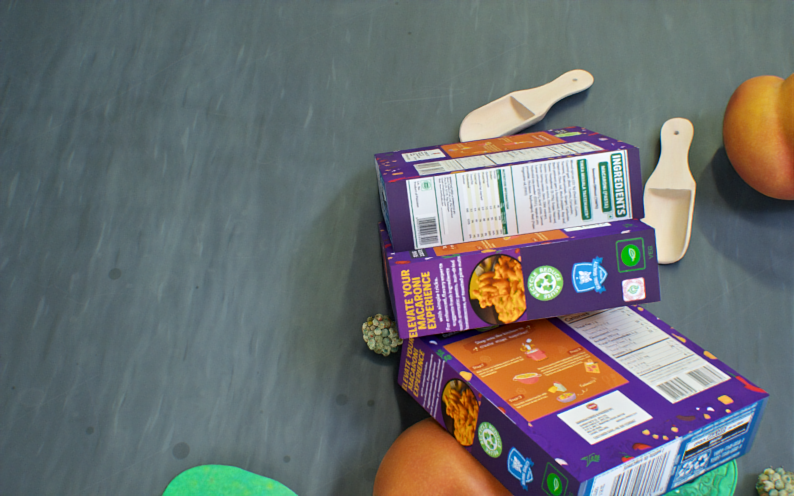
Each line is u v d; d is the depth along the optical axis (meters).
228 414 0.584
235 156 0.661
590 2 0.709
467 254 0.488
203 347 0.603
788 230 0.627
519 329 0.524
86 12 0.717
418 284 0.488
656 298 0.497
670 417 0.474
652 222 0.628
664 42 0.693
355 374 0.593
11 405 0.590
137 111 0.679
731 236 0.627
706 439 0.479
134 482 0.568
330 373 0.594
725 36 0.694
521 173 0.511
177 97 0.683
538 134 0.621
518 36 0.698
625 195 0.516
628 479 0.452
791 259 0.619
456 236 0.515
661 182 0.630
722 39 0.693
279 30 0.706
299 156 0.660
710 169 0.648
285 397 0.588
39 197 0.651
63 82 0.691
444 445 0.498
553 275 0.492
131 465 0.573
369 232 0.634
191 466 0.572
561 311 0.495
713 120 0.664
